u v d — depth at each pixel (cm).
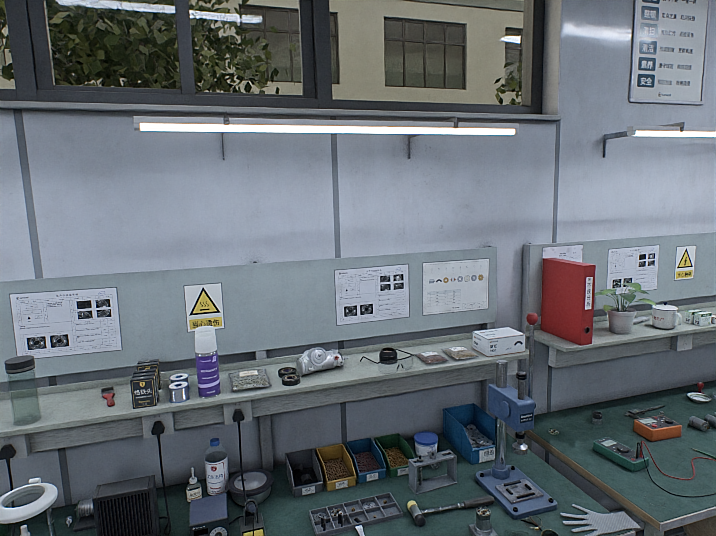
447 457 170.2
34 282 150.5
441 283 194.0
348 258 180.7
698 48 224.2
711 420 206.7
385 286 186.8
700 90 228.0
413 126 148.1
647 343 210.1
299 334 178.9
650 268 226.7
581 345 189.4
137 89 166.4
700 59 225.4
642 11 211.9
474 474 177.6
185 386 147.9
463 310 198.8
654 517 151.9
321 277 178.6
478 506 159.0
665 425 199.1
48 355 154.4
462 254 195.3
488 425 198.0
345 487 171.7
